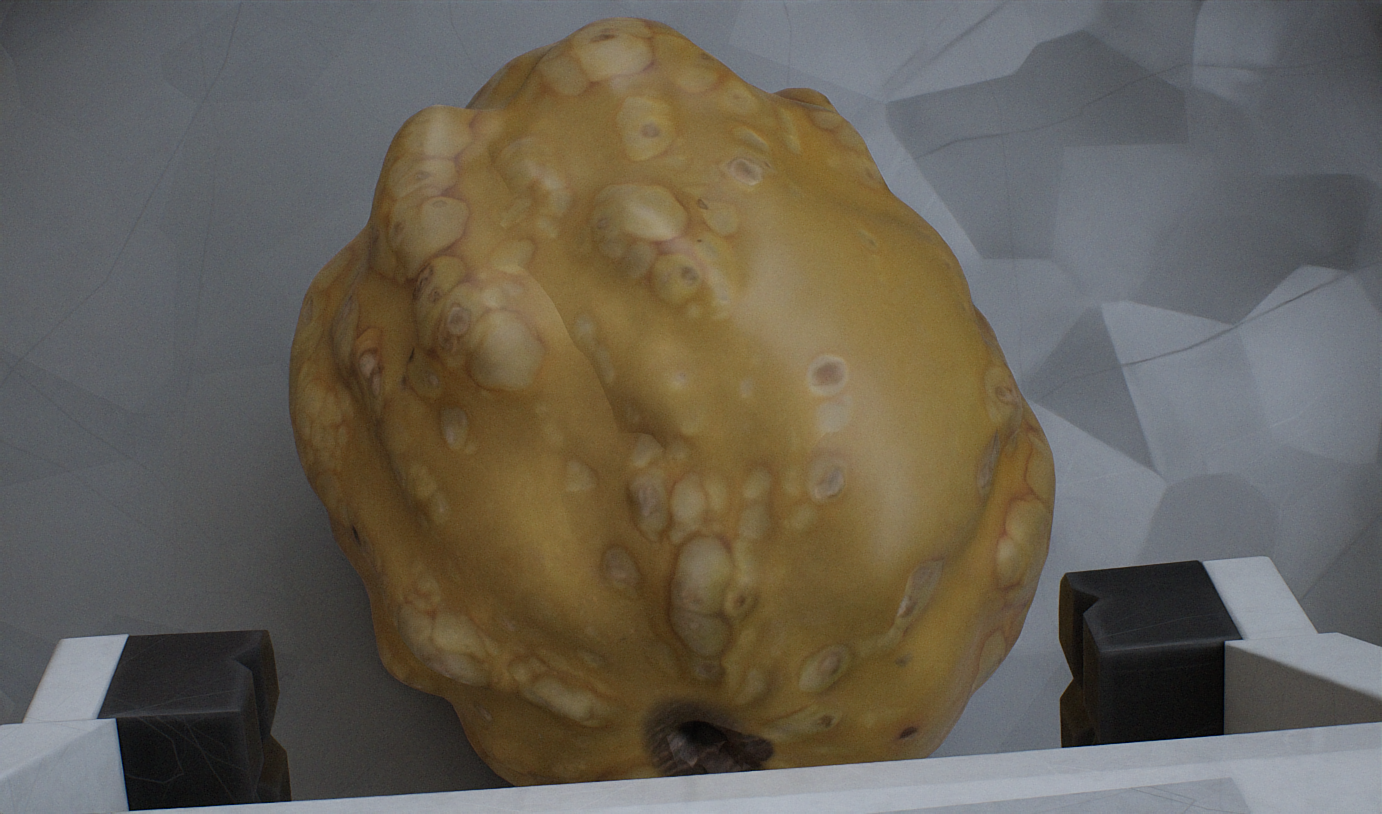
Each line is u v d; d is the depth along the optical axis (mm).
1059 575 290
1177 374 296
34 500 286
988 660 248
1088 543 291
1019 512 241
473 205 241
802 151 245
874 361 228
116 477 287
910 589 230
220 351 291
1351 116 304
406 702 283
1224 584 190
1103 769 143
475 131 248
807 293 229
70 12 300
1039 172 301
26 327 291
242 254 294
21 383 289
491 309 232
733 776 147
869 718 237
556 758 245
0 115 296
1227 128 303
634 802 143
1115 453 293
